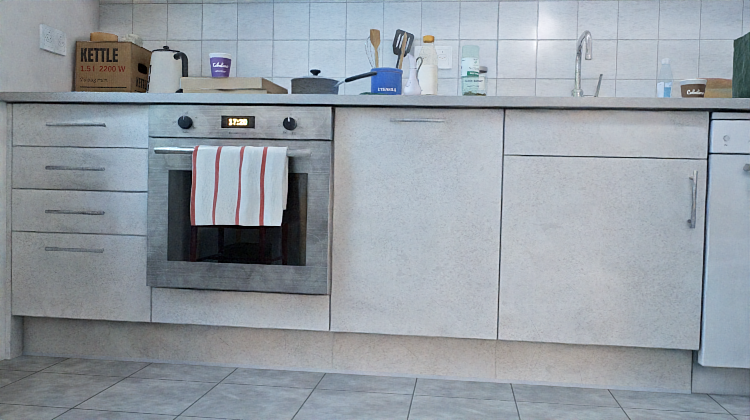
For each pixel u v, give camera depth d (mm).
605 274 2043
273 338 2240
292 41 2717
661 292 2025
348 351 2211
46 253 2257
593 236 2044
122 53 2587
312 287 2110
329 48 2700
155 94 2153
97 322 2313
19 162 2259
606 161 2033
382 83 2506
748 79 2035
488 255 2083
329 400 1934
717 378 2083
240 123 2120
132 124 2207
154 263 2169
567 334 2062
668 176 2013
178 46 2775
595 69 2581
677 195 2011
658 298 2027
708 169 2006
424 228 2104
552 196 2055
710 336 2001
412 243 2110
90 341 2318
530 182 2061
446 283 2101
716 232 1990
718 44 2525
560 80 2597
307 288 2112
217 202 2062
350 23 2687
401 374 2191
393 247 2118
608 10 2568
